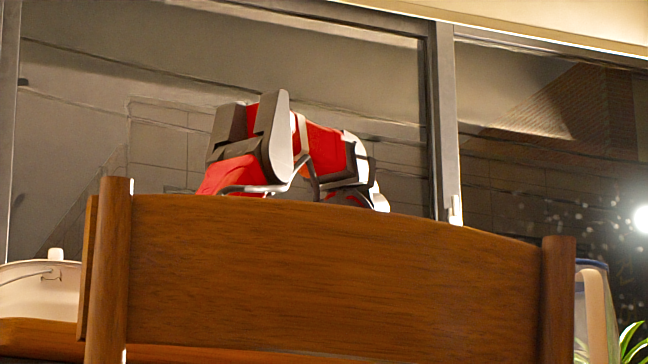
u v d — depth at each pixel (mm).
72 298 1501
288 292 898
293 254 903
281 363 1060
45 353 1006
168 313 885
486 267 952
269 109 1505
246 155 1467
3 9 2621
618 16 2807
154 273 888
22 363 1020
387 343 913
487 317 947
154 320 884
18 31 2618
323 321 902
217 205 899
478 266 949
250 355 1054
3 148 2537
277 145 1489
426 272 931
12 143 2546
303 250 905
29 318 1005
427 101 2892
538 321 970
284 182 1491
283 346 894
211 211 898
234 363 1047
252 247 898
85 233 902
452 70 2883
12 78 2585
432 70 2896
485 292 949
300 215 908
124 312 871
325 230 911
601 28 2783
